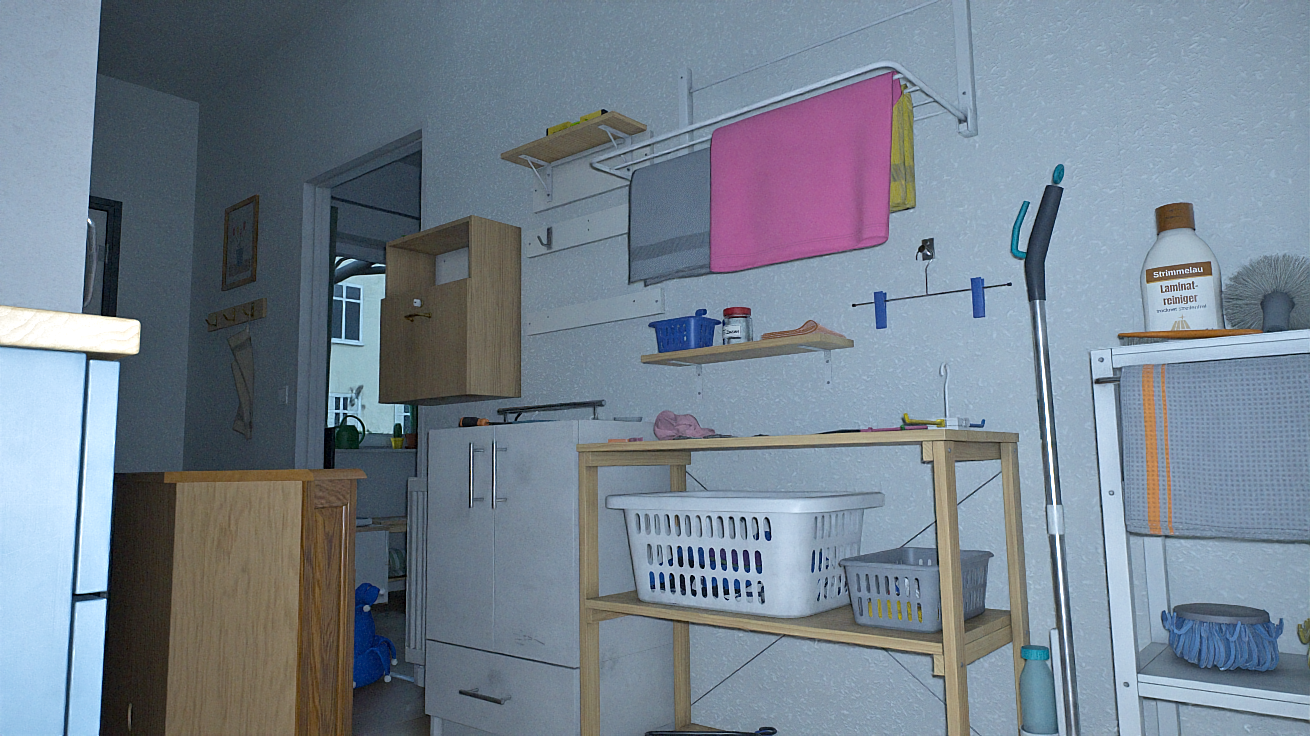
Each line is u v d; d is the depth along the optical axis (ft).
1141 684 4.244
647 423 7.404
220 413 13.740
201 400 14.255
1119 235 5.403
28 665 1.690
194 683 5.378
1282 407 3.774
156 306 14.464
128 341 1.847
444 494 7.737
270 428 12.594
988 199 5.960
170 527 5.610
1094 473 5.391
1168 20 5.316
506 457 7.218
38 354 1.748
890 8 6.563
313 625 5.536
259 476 5.461
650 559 6.589
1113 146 5.465
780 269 7.030
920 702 5.998
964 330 5.999
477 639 7.281
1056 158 5.686
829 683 6.461
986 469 5.827
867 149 5.292
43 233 4.098
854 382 6.518
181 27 12.689
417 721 8.360
